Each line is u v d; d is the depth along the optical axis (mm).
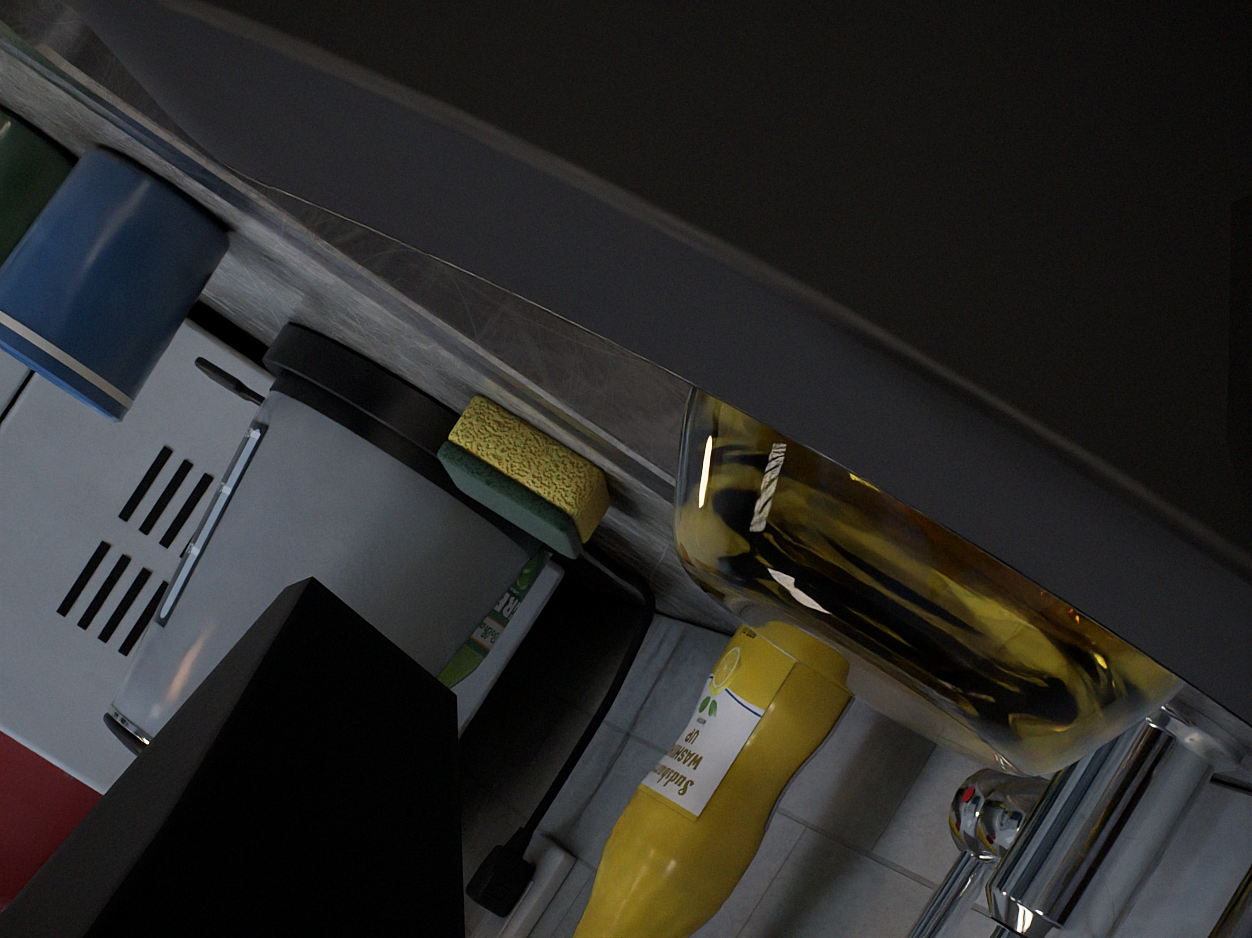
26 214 1042
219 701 91
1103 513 99
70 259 935
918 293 97
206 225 955
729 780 958
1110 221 97
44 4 804
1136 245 96
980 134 99
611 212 102
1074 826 678
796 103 100
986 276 97
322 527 1104
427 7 105
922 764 991
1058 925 672
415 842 97
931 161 99
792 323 102
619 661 1451
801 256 99
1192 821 779
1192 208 96
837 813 1037
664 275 108
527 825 1323
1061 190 97
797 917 1007
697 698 1287
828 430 119
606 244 108
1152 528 95
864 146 99
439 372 1001
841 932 961
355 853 93
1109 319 96
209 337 1332
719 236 100
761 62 101
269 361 1151
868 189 99
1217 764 686
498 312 862
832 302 98
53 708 1314
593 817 1319
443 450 980
